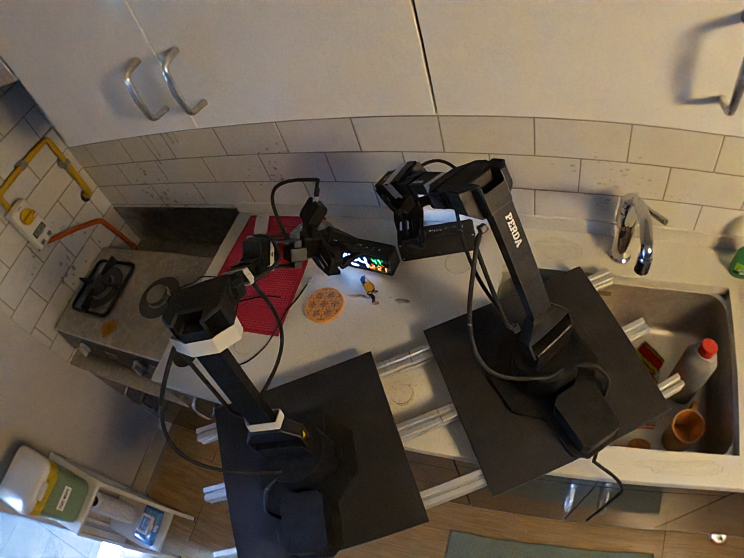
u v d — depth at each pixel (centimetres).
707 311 98.3
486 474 80.4
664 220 81.2
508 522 151.7
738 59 37.5
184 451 198.2
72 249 150.1
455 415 89.1
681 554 126.0
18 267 129.2
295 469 81.0
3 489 111.0
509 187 67.9
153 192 150.1
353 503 82.9
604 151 89.1
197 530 174.5
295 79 58.8
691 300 98.4
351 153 111.7
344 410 94.6
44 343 141.0
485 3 43.3
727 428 79.0
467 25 46.1
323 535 75.4
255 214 142.7
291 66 57.1
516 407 85.4
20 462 115.5
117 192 156.7
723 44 37.0
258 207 139.8
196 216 154.3
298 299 119.1
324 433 91.7
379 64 53.6
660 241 102.6
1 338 125.1
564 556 138.4
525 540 146.2
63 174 142.1
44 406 141.9
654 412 77.9
